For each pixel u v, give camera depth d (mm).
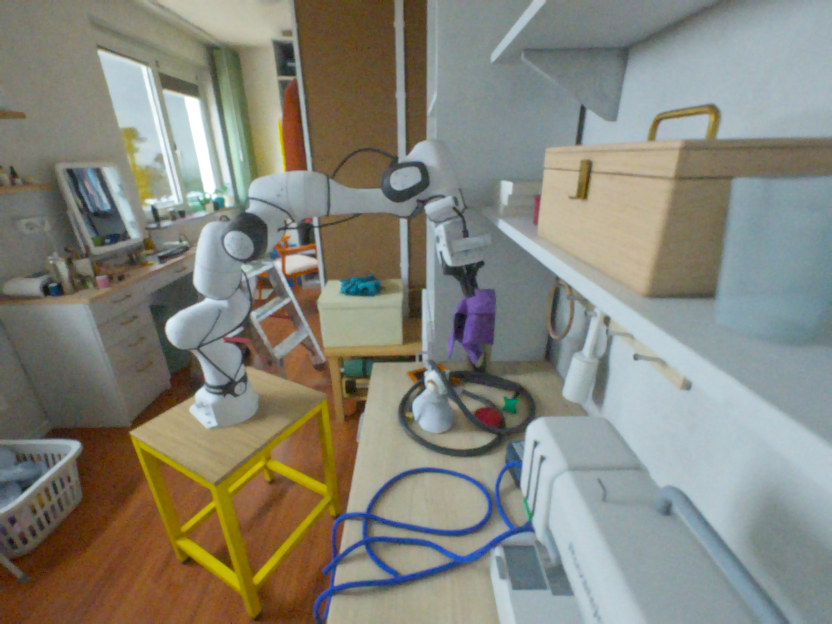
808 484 410
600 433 443
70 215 2043
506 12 834
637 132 710
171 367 2464
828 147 298
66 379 1917
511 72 879
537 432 457
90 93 2321
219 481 957
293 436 1955
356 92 1826
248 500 1592
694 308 318
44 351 1854
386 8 1699
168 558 1364
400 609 532
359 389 2118
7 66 1844
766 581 461
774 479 449
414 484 734
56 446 1566
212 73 3764
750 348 252
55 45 2096
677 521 338
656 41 652
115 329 1921
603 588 298
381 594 550
